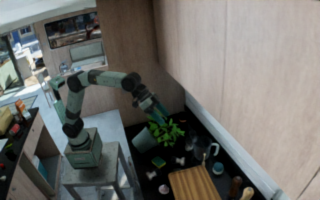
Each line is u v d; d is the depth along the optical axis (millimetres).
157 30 1185
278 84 382
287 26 314
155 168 1137
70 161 1139
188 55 831
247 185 908
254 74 456
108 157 1361
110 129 2950
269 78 406
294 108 350
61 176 2123
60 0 540
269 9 343
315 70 279
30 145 1588
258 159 509
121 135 2801
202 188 956
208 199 890
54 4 630
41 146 2229
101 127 3013
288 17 304
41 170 1937
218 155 1176
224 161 1124
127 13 1119
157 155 1234
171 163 1141
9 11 377
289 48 326
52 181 1978
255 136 506
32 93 4593
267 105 434
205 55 683
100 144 1331
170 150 1264
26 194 1224
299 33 291
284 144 396
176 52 964
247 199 780
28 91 4765
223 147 1127
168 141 1287
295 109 347
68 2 727
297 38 300
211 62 655
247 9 408
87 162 1157
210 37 615
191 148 1237
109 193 1913
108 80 806
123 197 1294
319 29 246
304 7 260
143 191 992
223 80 610
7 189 986
